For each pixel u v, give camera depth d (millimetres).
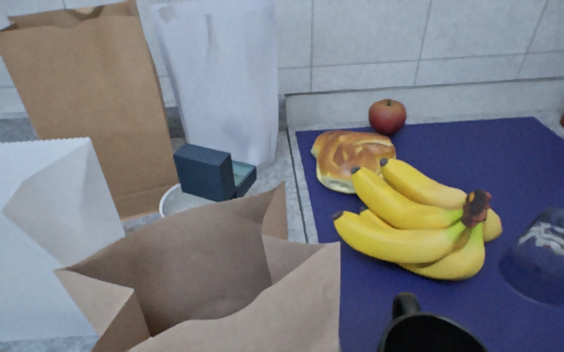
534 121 719
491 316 406
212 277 241
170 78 511
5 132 704
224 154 419
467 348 291
